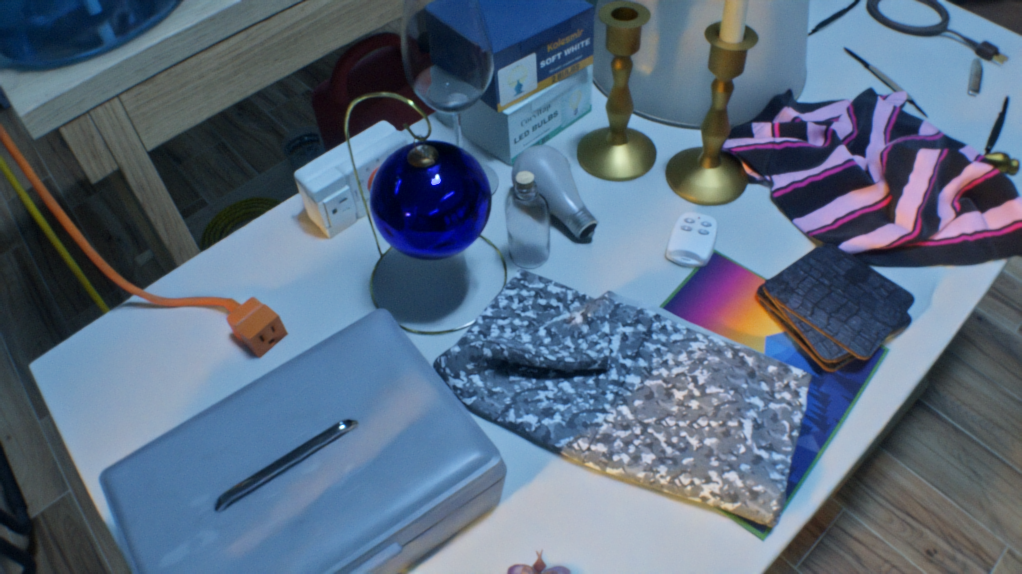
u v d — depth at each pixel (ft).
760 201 2.381
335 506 1.521
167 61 2.630
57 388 2.077
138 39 2.575
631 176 2.463
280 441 1.627
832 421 1.851
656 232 2.321
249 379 2.062
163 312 2.240
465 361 1.912
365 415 1.658
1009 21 3.723
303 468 1.581
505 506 1.780
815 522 4.079
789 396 1.871
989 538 3.900
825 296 2.015
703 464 1.740
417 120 4.913
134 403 2.030
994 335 4.784
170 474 1.586
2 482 4.106
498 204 2.444
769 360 1.941
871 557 3.915
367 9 3.136
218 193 6.204
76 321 5.393
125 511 1.531
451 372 1.923
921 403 4.506
